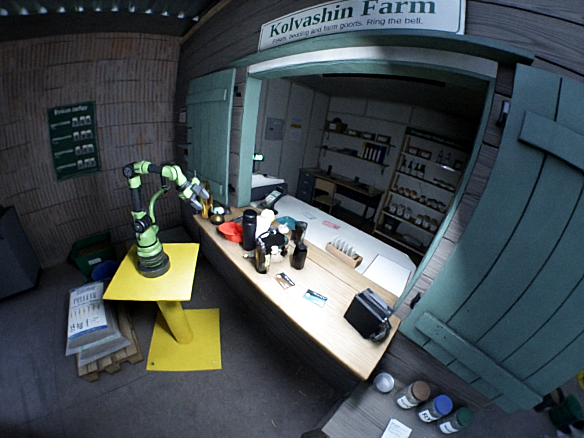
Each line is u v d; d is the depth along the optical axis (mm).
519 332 270
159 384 899
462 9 210
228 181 1266
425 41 310
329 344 528
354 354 502
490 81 269
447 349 429
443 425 422
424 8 275
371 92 2531
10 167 657
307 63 616
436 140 2187
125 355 882
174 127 1963
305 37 562
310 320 601
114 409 617
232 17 804
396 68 448
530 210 251
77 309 802
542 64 144
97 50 881
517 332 275
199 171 1326
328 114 3601
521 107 211
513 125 240
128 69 1243
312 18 508
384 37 364
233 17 799
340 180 3401
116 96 1307
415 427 467
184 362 1087
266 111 2675
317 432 580
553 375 156
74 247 1371
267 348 1345
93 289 995
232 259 813
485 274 355
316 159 4070
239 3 727
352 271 859
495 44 185
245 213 792
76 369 689
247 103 952
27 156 793
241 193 1228
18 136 633
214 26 953
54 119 890
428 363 579
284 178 3649
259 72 799
